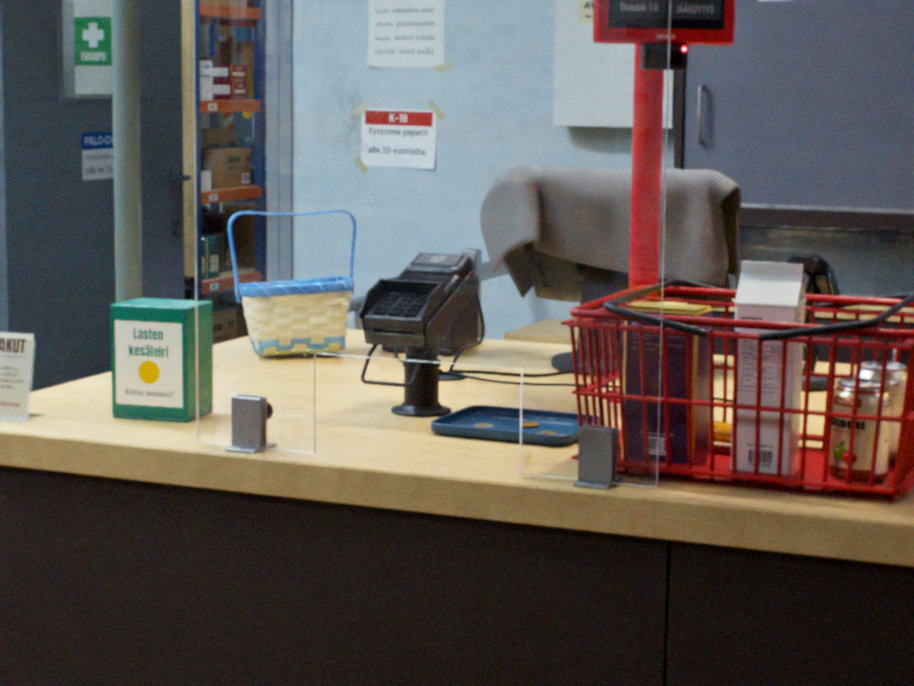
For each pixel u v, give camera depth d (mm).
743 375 1949
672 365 1992
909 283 3861
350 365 2753
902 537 1792
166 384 2275
